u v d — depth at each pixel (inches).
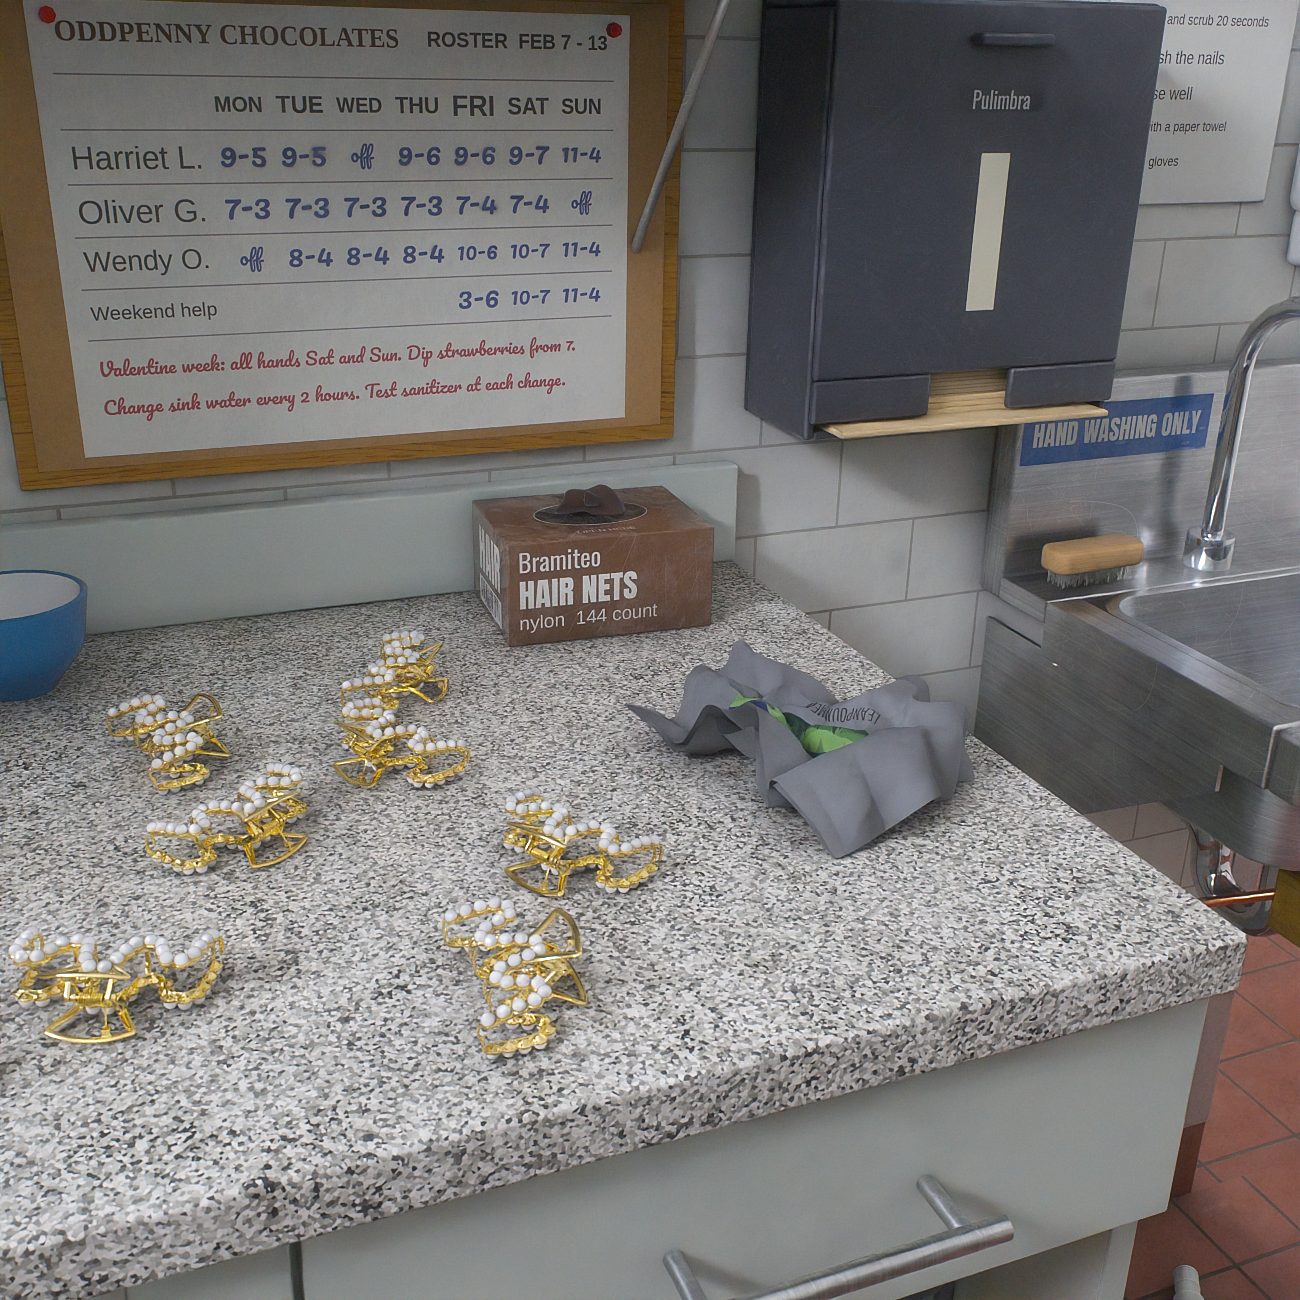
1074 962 26.21
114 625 39.78
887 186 39.60
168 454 38.75
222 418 38.91
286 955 25.95
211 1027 24.02
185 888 27.93
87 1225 19.99
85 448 37.88
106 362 37.31
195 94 35.84
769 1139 25.12
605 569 39.45
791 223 40.97
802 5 38.98
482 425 41.73
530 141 39.31
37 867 28.54
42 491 38.55
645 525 40.05
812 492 47.59
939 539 50.23
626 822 30.63
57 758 32.86
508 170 39.37
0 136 34.63
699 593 40.68
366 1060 23.31
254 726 34.59
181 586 40.08
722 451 45.78
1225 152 48.58
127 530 38.98
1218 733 41.39
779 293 42.18
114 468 38.42
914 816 31.11
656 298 42.35
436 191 38.86
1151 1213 30.16
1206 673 42.70
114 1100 22.33
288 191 37.46
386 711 33.11
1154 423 50.30
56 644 34.96
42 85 34.54
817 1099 24.36
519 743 34.01
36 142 34.95
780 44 40.24
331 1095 22.52
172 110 35.77
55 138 35.05
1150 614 49.34
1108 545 49.44
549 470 43.80
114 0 34.47
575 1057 23.47
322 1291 22.61
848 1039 24.14
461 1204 23.03
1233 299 51.24
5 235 35.42
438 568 42.75
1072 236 42.43
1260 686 41.94
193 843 29.50
